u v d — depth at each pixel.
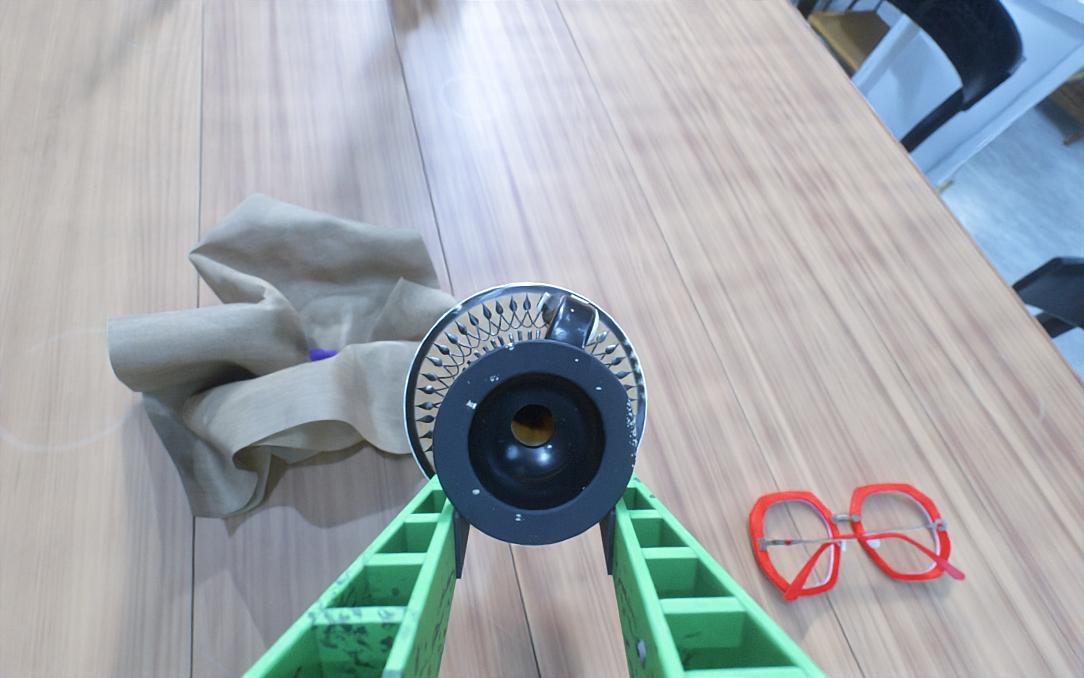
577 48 0.517
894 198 0.502
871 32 1.941
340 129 0.403
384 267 0.325
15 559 0.238
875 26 1.974
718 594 0.070
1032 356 0.436
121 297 0.306
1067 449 0.395
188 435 0.269
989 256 1.671
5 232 0.311
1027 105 0.921
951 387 0.401
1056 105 2.273
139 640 0.233
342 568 0.262
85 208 0.329
